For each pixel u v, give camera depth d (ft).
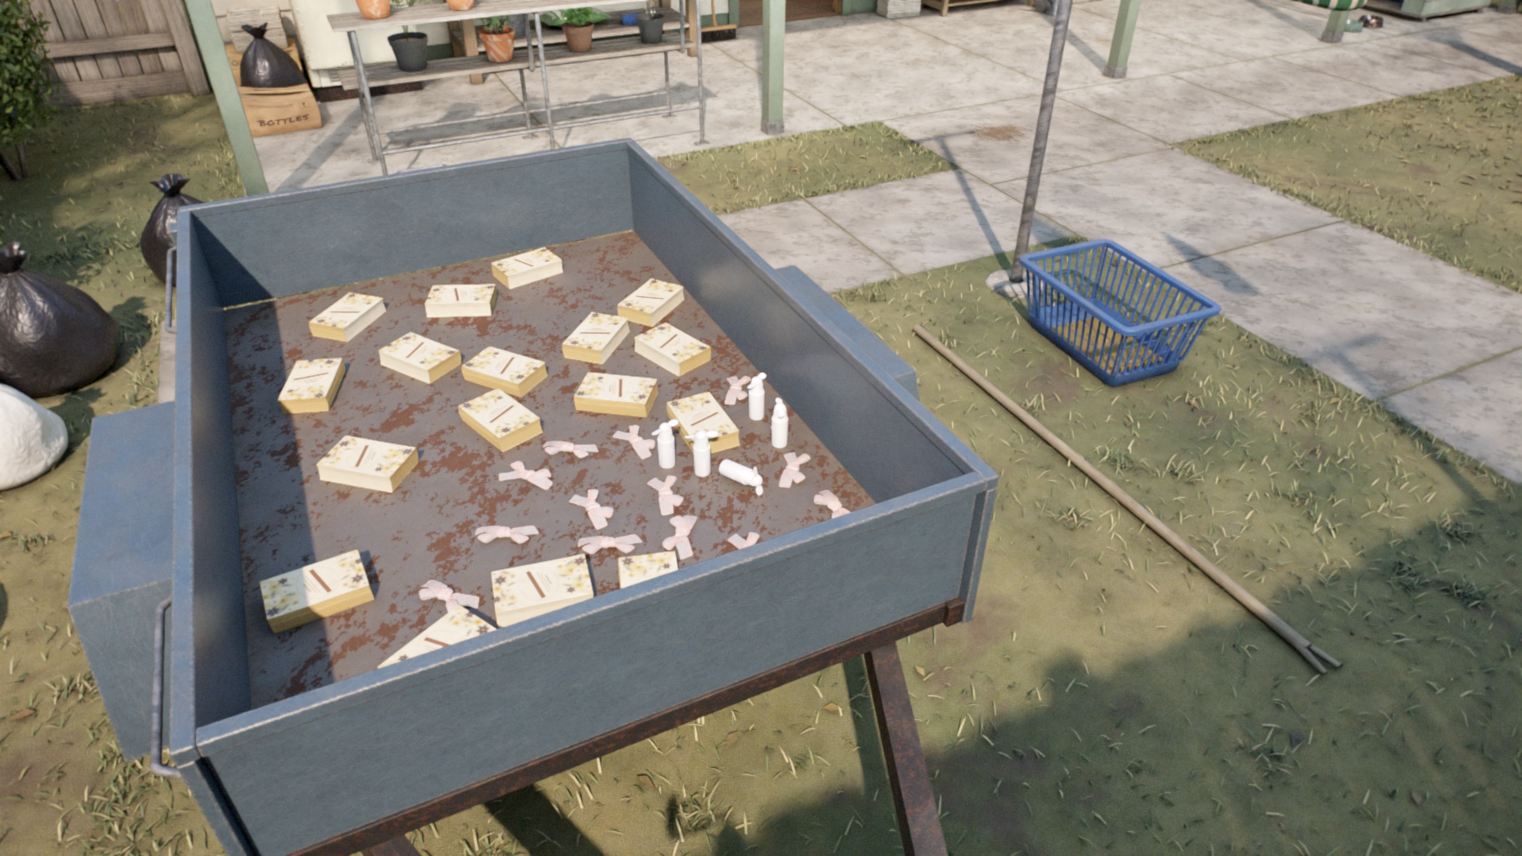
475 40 19.523
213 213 8.448
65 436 9.700
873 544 5.344
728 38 22.870
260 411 7.580
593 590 6.018
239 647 5.431
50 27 18.058
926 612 5.904
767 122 17.456
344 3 17.967
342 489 6.807
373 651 5.614
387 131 16.283
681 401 7.487
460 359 8.133
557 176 9.657
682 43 16.820
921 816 4.995
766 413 7.584
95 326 10.706
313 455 7.124
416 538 6.398
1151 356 10.719
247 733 4.032
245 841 4.443
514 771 4.993
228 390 7.761
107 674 5.418
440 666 4.310
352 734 4.390
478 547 6.330
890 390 6.101
